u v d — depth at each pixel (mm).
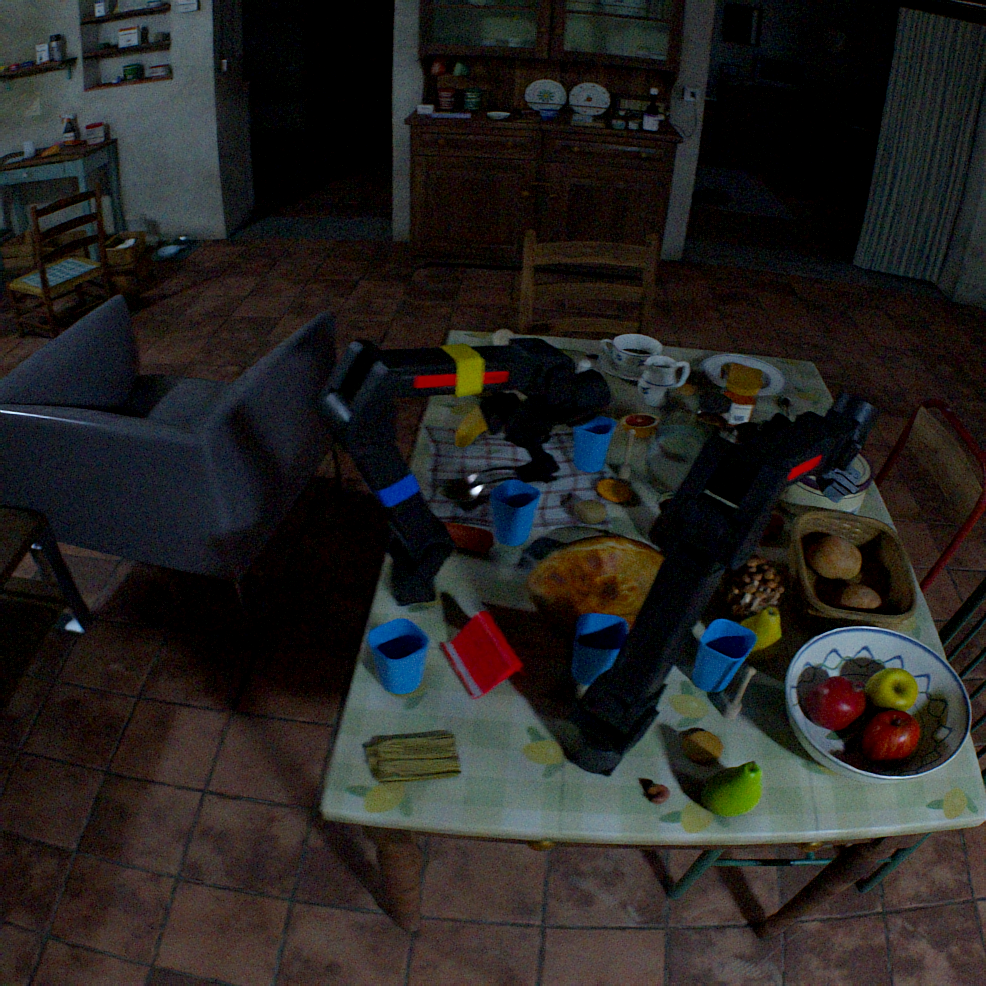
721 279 4181
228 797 1647
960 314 4135
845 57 6021
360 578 2240
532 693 1026
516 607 1153
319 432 2111
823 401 1671
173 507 1666
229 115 4142
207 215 4401
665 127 3650
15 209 4296
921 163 3894
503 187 3729
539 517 1317
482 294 3844
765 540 1287
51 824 1520
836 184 6560
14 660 1719
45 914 1323
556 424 1060
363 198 5175
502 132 3527
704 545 751
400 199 4278
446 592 1173
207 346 3350
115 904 1379
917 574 2301
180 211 4388
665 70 3384
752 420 1590
